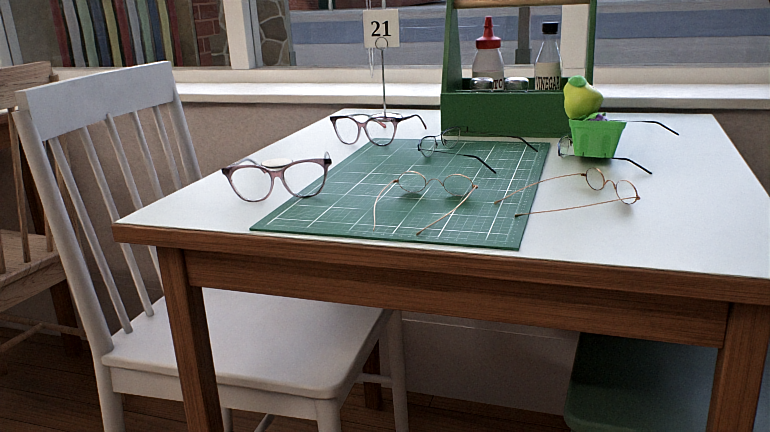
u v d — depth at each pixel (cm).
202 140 162.9
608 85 140.0
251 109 155.4
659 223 69.2
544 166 92.0
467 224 70.6
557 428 151.6
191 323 83.3
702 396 87.4
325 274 74.9
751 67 133.2
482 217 72.5
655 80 139.6
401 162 96.5
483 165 92.9
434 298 71.3
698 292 57.9
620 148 99.6
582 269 60.6
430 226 70.5
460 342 158.1
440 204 77.4
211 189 88.7
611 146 87.7
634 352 98.3
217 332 109.8
